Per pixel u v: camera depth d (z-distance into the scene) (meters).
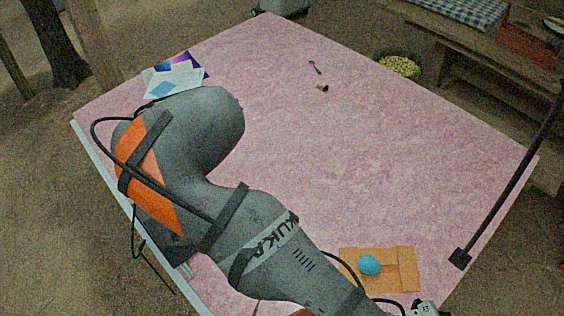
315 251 0.516
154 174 0.480
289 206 1.234
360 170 1.321
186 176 0.494
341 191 1.264
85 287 1.768
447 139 1.401
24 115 2.808
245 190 0.519
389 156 1.357
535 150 0.665
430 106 1.534
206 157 0.519
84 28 1.697
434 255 1.081
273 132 1.470
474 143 1.380
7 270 1.823
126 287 1.774
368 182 1.283
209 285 1.058
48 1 2.477
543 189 1.528
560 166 1.584
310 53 1.837
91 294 1.744
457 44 1.940
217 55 1.872
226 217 0.479
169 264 1.111
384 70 1.716
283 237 0.496
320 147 1.404
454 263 1.046
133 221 0.856
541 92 1.682
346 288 0.484
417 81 2.052
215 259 0.505
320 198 1.249
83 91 2.947
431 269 1.052
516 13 2.060
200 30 3.481
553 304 1.554
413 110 1.520
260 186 1.296
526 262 1.732
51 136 2.590
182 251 1.108
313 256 0.504
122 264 1.864
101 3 4.273
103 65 1.901
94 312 1.677
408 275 1.035
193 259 1.117
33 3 2.372
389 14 3.533
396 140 1.410
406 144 1.393
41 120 2.736
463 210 1.181
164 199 0.480
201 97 0.519
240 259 0.477
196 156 0.507
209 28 3.494
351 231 1.158
